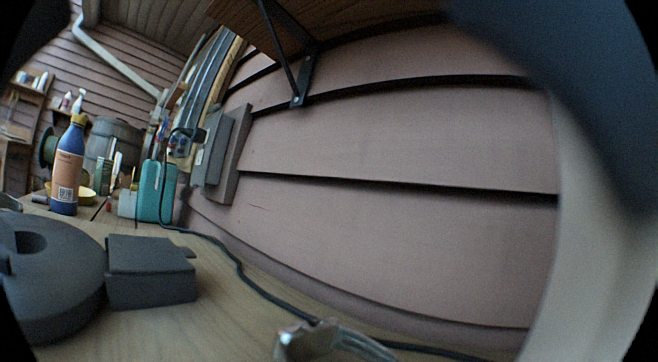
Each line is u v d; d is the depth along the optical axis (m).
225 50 0.432
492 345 0.082
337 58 0.235
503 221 0.108
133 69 1.114
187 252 0.129
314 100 0.246
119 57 0.928
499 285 0.093
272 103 0.281
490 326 0.091
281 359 0.063
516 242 0.096
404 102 0.174
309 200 0.214
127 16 0.727
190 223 0.422
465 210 0.128
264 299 0.143
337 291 0.175
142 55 1.149
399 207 0.160
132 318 0.055
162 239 0.132
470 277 0.109
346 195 0.192
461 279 0.112
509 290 0.087
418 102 0.166
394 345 0.095
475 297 0.100
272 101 0.284
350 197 0.189
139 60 1.141
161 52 1.326
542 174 0.087
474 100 0.135
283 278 0.214
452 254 0.123
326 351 0.086
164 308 0.081
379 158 0.170
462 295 0.107
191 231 0.265
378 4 0.162
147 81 1.291
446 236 0.130
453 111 0.144
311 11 0.187
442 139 0.143
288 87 0.273
